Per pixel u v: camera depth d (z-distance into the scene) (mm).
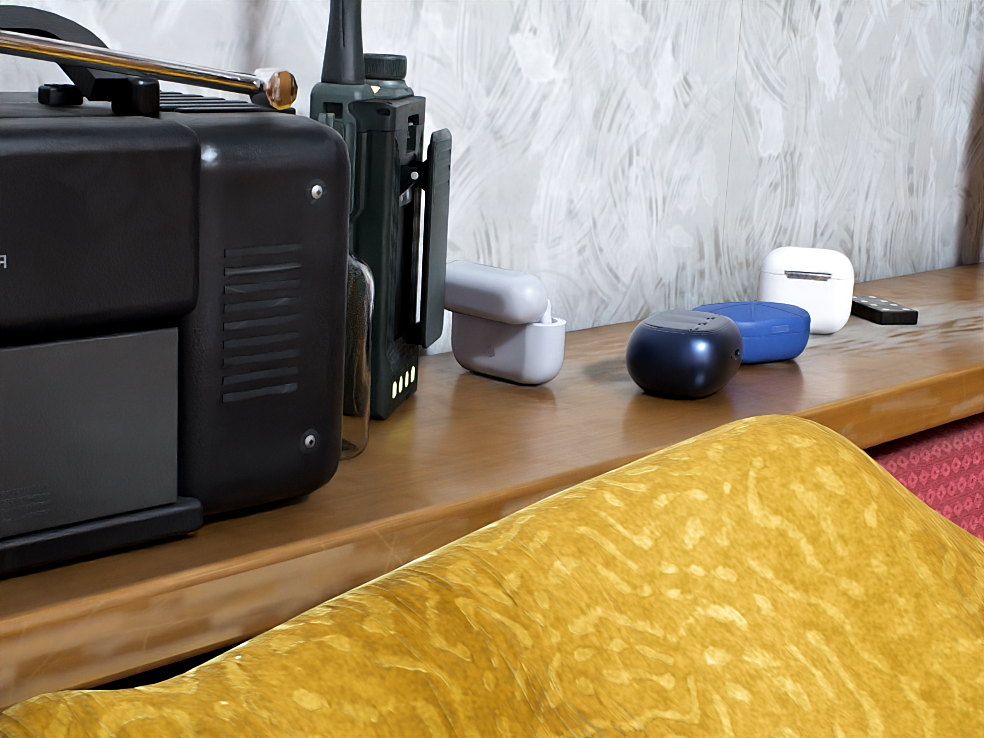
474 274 707
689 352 697
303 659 387
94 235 449
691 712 418
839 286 855
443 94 764
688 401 709
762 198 976
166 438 479
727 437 510
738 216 961
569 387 723
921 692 465
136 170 454
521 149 811
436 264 654
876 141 1060
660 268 914
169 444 480
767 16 943
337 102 622
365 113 621
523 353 711
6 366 437
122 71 460
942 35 1097
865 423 744
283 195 492
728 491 486
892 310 907
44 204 436
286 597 500
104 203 449
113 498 470
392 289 644
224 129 480
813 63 988
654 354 702
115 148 448
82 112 488
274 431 508
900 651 474
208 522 515
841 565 489
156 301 467
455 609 414
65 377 451
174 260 469
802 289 858
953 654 476
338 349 522
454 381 722
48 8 606
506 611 419
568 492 476
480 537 448
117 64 457
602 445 631
